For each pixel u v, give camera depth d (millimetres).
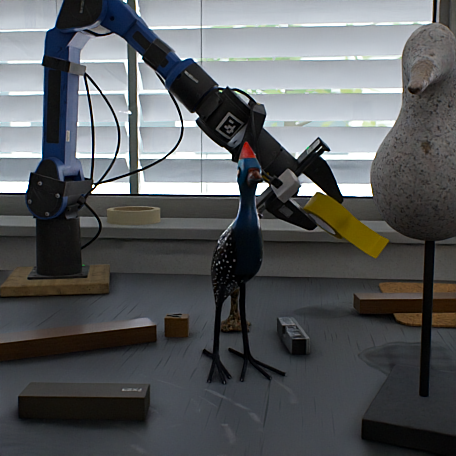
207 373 649
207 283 1062
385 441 495
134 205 1378
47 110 995
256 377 638
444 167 469
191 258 1203
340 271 1175
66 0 949
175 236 1186
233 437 508
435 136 473
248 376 641
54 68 984
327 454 481
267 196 1009
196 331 793
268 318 852
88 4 942
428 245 530
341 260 1172
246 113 945
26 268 1098
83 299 953
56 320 841
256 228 606
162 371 654
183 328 768
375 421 497
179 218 1332
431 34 469
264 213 1350
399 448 490
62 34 976
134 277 1109
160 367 666
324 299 955
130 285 1047
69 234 1018
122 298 960
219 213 1360
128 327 740
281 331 762
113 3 954
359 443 498
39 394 543
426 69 446
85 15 945
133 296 972
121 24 955
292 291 1006
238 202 1353
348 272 1174
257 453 482
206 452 484
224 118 941
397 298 865
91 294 985
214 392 600
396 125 494
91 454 480
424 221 487
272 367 652
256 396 590
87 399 539
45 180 986
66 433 515
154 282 1069
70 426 528
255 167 595
